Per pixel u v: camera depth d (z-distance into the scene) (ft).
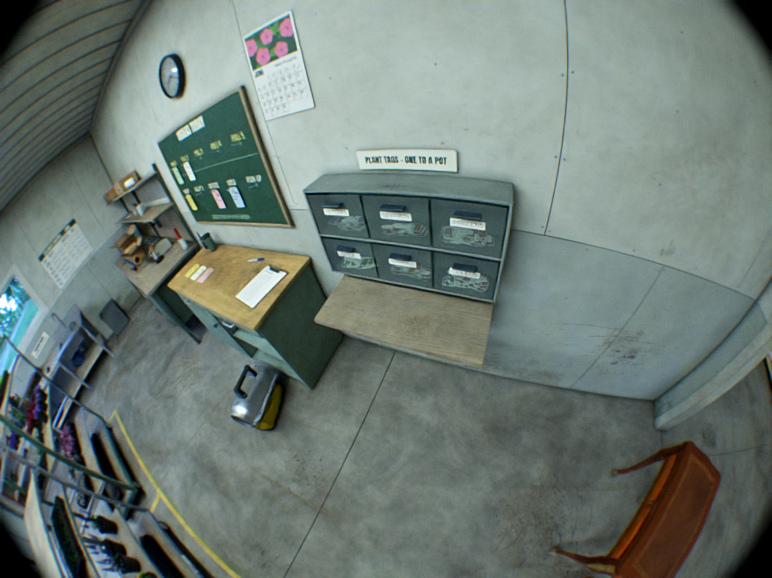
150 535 2.546
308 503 4.200
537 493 3.629
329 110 2.807
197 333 8.168
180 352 7.613
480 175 2.758
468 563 2.922
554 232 2.818
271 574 2.884
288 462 4.902
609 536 2.279
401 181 2.948
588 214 2.428
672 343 2.778
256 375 5.456
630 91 1.253
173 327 8.613
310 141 3.251
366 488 4.391
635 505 2.477
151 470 4.403
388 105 2.537
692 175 1.302
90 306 7.673
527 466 4.102
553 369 4.734
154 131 4.099
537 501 3.507
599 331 3.507
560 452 4.085
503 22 1.410
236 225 5.536
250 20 1.932
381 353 6.707
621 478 3.103
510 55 1.647
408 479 4.434
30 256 3.736
